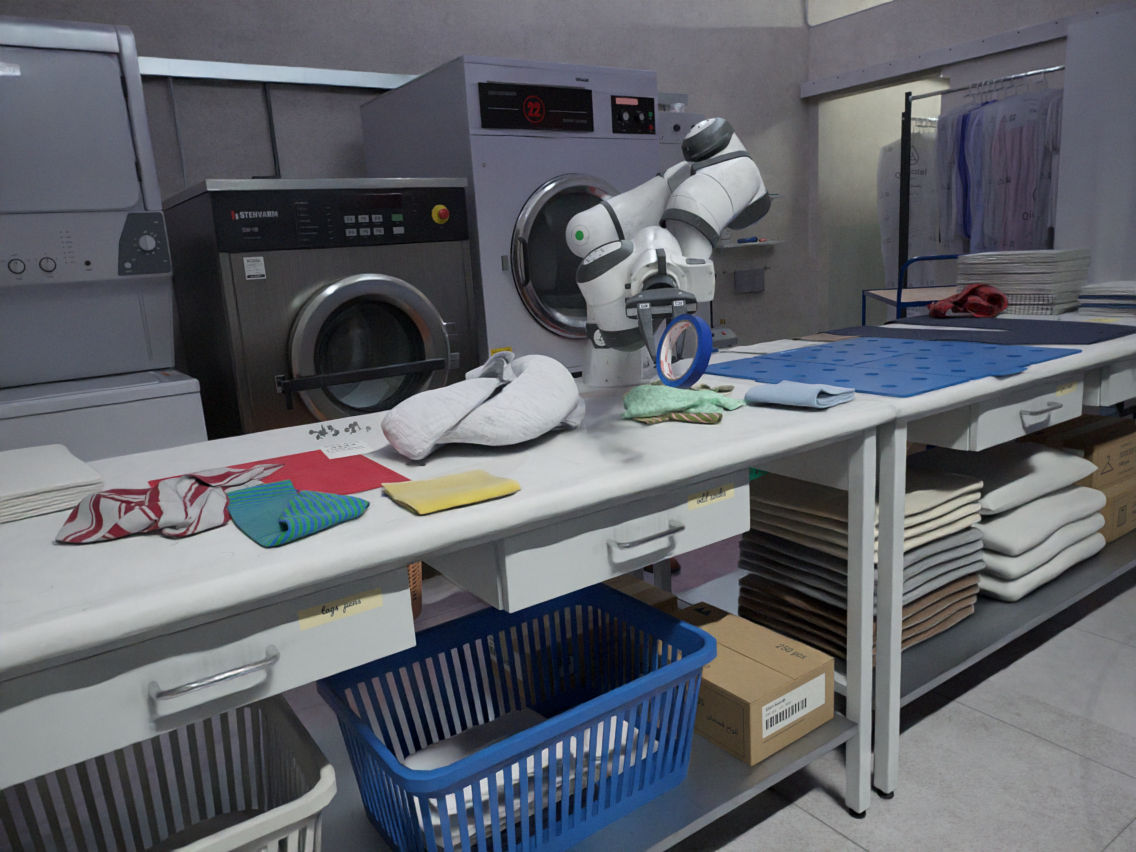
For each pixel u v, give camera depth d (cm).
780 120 587.0
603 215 171.1
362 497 109.8
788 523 188.8
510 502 103.5
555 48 474.5
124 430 250.5
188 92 370.3
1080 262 269.3
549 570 112.5
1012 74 474.8
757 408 149.9
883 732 166.5
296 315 275.2
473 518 99.7
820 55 586.0
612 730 156.7
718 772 147.1
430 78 331.7
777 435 129.9
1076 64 302.4
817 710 157.5
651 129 362.2
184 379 260.8
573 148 341.2
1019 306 270.7
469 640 157.2
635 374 183.1
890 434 153.0
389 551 93.7
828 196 614.5
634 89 354.7
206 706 88.5
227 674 85.8
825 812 166.9
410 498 102.8
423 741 162.5
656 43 515.1
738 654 162.1
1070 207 312.5
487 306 328.5
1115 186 298.6
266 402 273.6
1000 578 205.1
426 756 140.4
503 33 454.5
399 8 419.6
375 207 284.7
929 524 181.9
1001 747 183.9
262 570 86.2
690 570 294.2
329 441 146.3
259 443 148.6
